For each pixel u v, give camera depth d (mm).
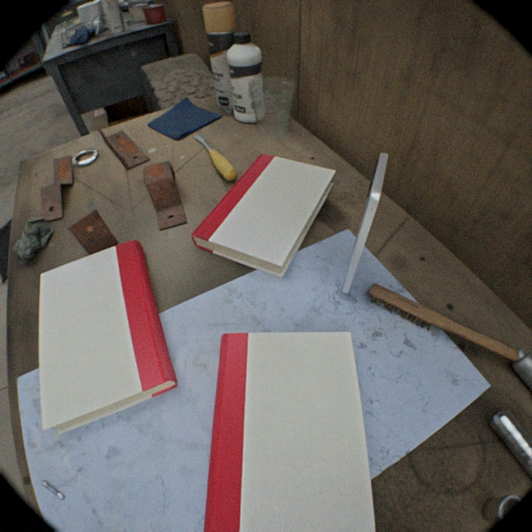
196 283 400
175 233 457
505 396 296
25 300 393
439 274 395
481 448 268
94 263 390
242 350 311
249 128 636
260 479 241
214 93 898
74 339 323
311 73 570
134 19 1211
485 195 360
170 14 1232
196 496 256
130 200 509
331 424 266
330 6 439
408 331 347
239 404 280
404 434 282
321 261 413
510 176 319
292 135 612
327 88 549
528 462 238
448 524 230
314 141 596
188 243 444
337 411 273
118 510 247
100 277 375
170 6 1180
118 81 1283
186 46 1225
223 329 357
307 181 472
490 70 282
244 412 275
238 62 542
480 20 256
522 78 253
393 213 466
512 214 336
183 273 411
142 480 264
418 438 278
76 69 1154
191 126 643
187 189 520
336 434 261
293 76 630
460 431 280
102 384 292
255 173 491
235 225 421
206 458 276
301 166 497
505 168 320
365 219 268
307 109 641
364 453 250
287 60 621
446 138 376
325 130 616
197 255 429
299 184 468
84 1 2996
